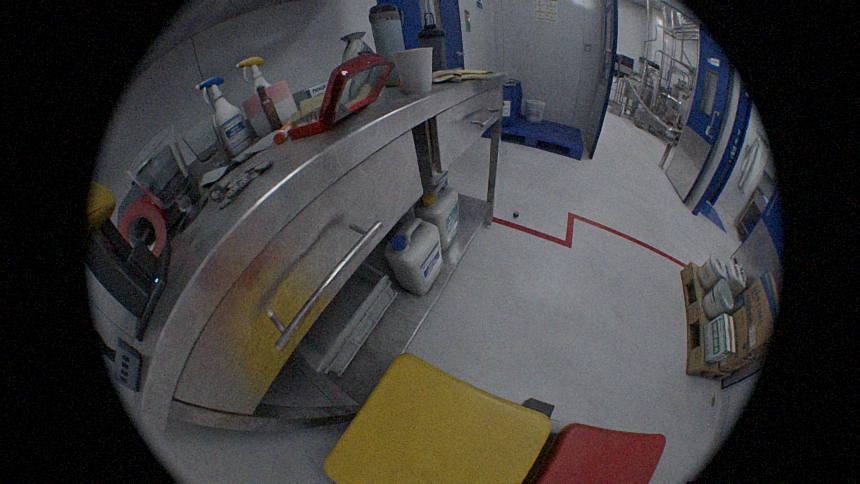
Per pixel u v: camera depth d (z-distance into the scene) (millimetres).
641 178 1543
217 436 106
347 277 293
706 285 531
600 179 1542
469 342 865
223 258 117
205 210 170
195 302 94
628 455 118
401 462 203
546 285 988
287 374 586
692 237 951
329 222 233
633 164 1739
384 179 294
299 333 232
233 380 136
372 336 715
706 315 453
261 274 167
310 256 222
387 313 771
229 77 293
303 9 327
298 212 180
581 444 174
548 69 1737
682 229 1031
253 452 145
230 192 157
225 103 271
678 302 701
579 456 160
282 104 343
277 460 171
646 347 636
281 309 199
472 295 1013
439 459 205
